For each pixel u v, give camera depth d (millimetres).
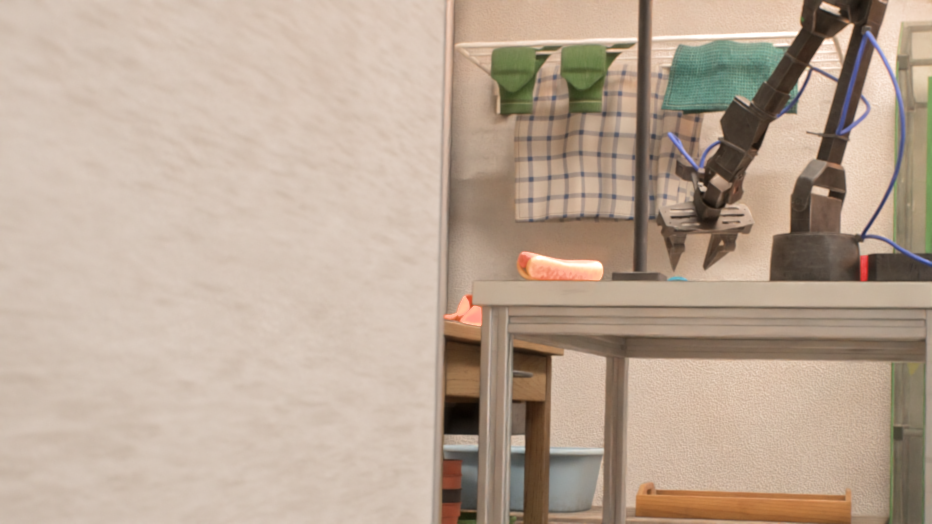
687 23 3815
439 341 645
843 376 3697
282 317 499
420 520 628
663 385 3789
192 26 439
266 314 487
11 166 357
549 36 3889
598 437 3819
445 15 650
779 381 3729
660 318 2084
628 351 2893
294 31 505
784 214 3744
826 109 3733
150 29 417
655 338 2885
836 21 2448
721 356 2857
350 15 551
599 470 3602
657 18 3832
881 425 3673
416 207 619
